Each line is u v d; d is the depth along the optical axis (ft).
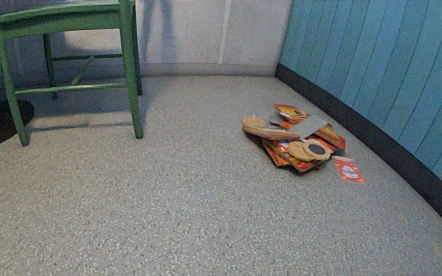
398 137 2.619
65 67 3.625
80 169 2.048
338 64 3.524
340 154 2.859
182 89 3.931
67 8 1.580
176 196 1.973
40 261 1.214
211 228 1.741
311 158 2.299
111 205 1.774
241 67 4.895
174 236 1.635
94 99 3.277
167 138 2.678
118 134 2.615
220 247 1.605
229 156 2.544
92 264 1.317
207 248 1.586
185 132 2.831
